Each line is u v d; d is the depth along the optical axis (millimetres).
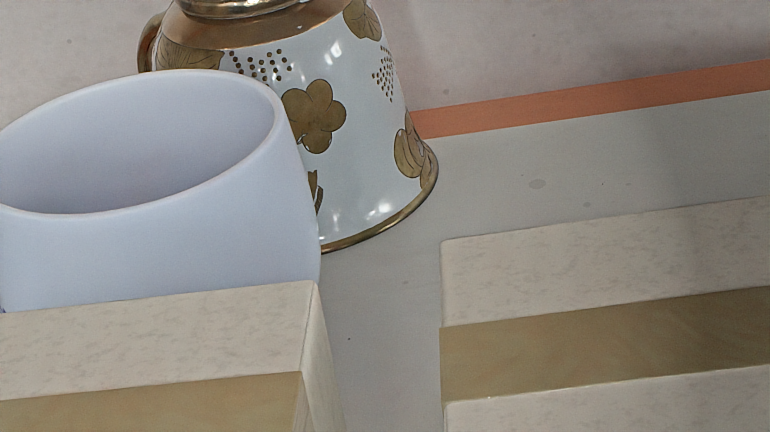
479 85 660
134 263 453
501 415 324
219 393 347
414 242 553
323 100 545
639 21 643
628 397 321
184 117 518
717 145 563
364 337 516
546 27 647
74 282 459
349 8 551
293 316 364
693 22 641
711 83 601
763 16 637
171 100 515
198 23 551
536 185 566
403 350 507
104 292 458
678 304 341
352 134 553
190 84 510
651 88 607
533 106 613
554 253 364
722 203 366
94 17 663
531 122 605
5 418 355
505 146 590
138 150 525
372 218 561
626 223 367
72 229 452
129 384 356
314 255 484
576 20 645
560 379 329
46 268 461
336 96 547
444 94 664
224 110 510
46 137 513
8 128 502
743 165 551
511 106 617
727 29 641
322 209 556
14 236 463
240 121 509
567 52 651
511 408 325
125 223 449
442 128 614
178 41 554
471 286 360
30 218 457
